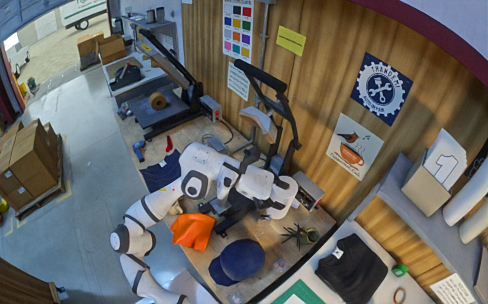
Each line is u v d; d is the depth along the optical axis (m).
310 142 1.061
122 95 1.828
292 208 1.158
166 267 1.553
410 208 0.459
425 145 0.539
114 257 1.535
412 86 0.506
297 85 0.962
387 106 0.628
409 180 0.469
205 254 0.959
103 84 3.688
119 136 2.616
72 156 2.317
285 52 0.918
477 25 0.171
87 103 3.208
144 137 1.458
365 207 0.902
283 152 1.283
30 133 1.567
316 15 0.682
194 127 1.592
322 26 0.691
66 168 2.167
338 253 0.832
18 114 3.107
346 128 0.837
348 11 0.565
